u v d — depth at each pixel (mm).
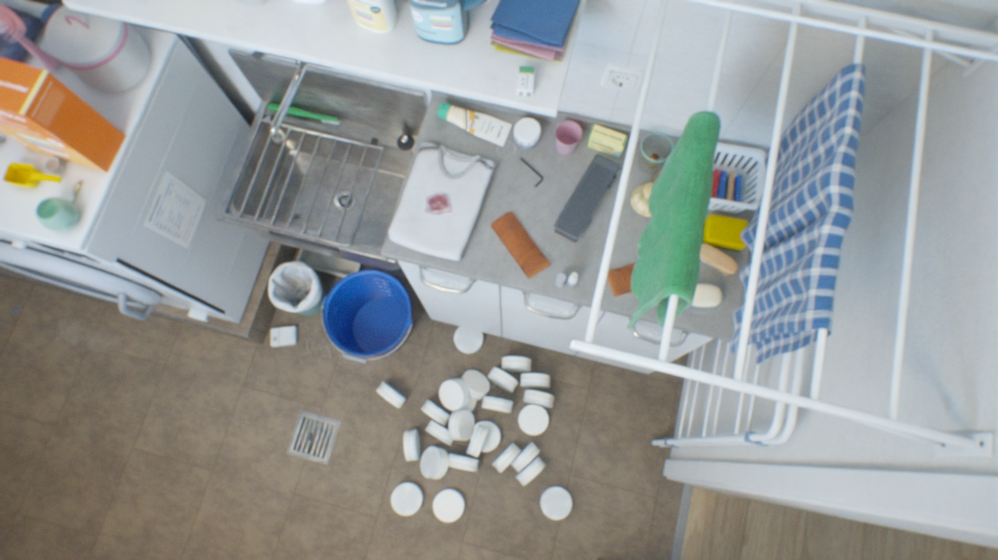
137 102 1439
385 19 1024
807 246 900
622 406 2222
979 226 856
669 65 1226
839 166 853
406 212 1439
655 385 2239
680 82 1267
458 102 1537
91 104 1440
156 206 1567
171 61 1493
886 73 1097
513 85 1027
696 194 838
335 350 2292
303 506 2152
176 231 1673
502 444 2195
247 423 2229
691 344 1595
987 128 890
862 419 766
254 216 1727
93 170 1396
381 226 1919
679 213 843
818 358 789
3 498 2176
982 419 763
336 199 1944
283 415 2234
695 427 1959
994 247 816
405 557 2104
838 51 1076
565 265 1424
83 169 1397
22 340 2321
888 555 2080
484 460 2182
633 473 2162
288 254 2326
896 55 1051
